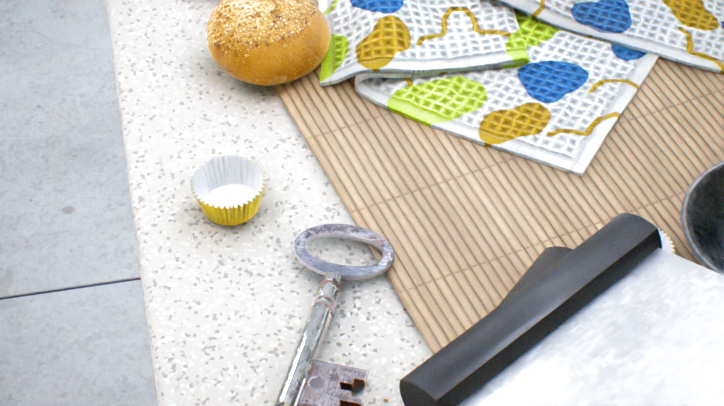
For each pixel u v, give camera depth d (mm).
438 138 912
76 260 1864
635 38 962
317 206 882
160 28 994
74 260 1864
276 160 908
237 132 925
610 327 748
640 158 897
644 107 927
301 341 800
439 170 894
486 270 841
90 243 1883
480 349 735
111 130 2019
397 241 857
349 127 920
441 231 861
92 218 1911
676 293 760
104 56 2122
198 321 826
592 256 776
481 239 857
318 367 791
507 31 963
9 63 2118
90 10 2192
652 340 735
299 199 886
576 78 942
